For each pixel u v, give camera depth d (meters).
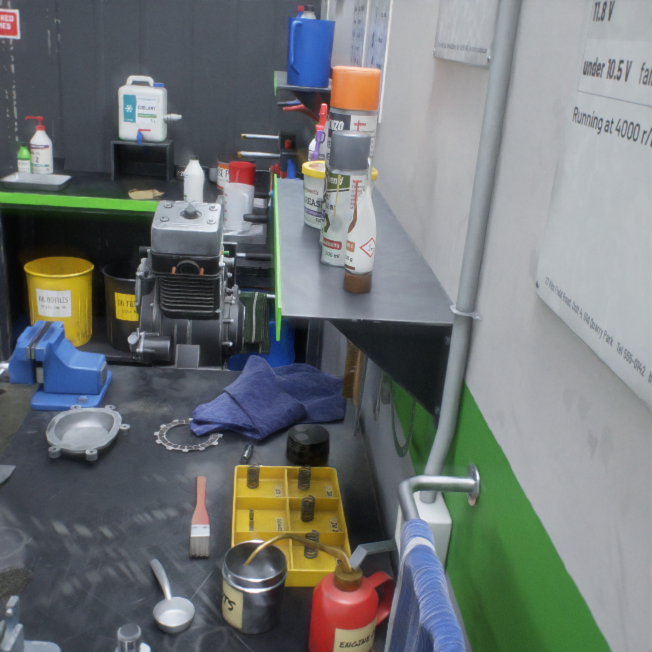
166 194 3.374
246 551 1.027
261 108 3.679
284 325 2.652
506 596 0.668
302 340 3.723
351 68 0.995
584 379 0.532
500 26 0.701
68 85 3.581
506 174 0.725
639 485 0.450
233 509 1.183
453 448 0.867
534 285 0.637
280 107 3.683
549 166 0.617
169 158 3.540
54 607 1.000
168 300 1.875
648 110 0.452
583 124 0.543
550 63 0.625
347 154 0.943
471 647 0.762
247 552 1.029
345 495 1.296
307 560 1.124
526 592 0.621
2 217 3.247
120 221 3.825
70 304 3.480
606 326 0.493
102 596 1.026
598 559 0.497
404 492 0.739
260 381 1.565
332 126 1.026
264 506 1.229
